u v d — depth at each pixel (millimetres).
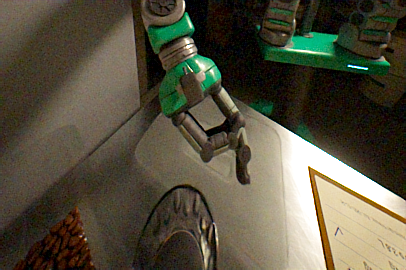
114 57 313
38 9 201
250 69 1633
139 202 203
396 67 1211
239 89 1352
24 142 216
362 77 1443
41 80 219
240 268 164
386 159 918
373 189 235
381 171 859
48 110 233
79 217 177
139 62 1116
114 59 314
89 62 272
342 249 179
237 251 174
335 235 188
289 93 786
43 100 226
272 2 598
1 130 194
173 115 163
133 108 390
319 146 957
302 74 726
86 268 148
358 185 238
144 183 221
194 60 196
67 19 231
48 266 147
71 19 235
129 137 276
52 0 212
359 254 177
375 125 1126
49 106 233
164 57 196
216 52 1899
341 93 1406
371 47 599
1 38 179
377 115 1211
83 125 286
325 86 1478
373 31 602
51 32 218
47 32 214
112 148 258
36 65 211
